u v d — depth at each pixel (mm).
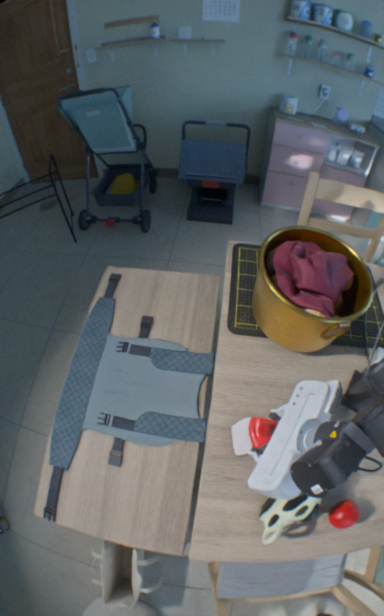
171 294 1028
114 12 998
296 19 864
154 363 864
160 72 1464
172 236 1856
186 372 851
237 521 394
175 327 952
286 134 1478
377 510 372
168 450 726
